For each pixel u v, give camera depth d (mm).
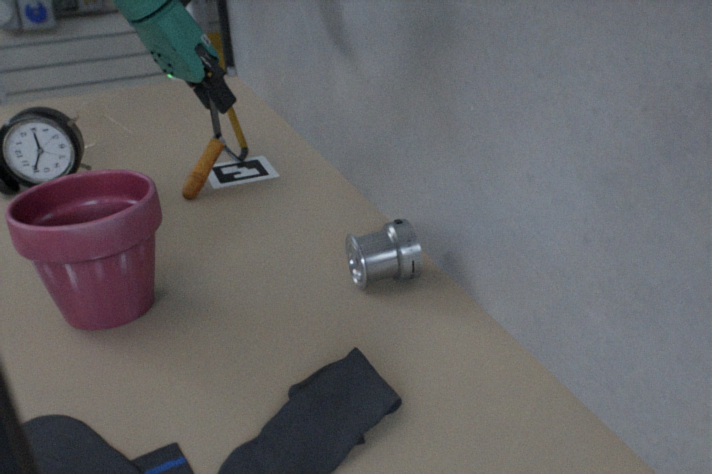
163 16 860
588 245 497
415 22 681
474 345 621
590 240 494
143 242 653
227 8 1530
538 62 507
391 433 528
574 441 510
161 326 678
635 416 488
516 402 551
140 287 674
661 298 438
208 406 568
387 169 833
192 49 888
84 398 587
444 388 571
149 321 687
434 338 634
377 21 768
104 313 662
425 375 587
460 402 555
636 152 432
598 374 518
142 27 888
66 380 610
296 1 1036
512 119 555
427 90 687
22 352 653
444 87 652
